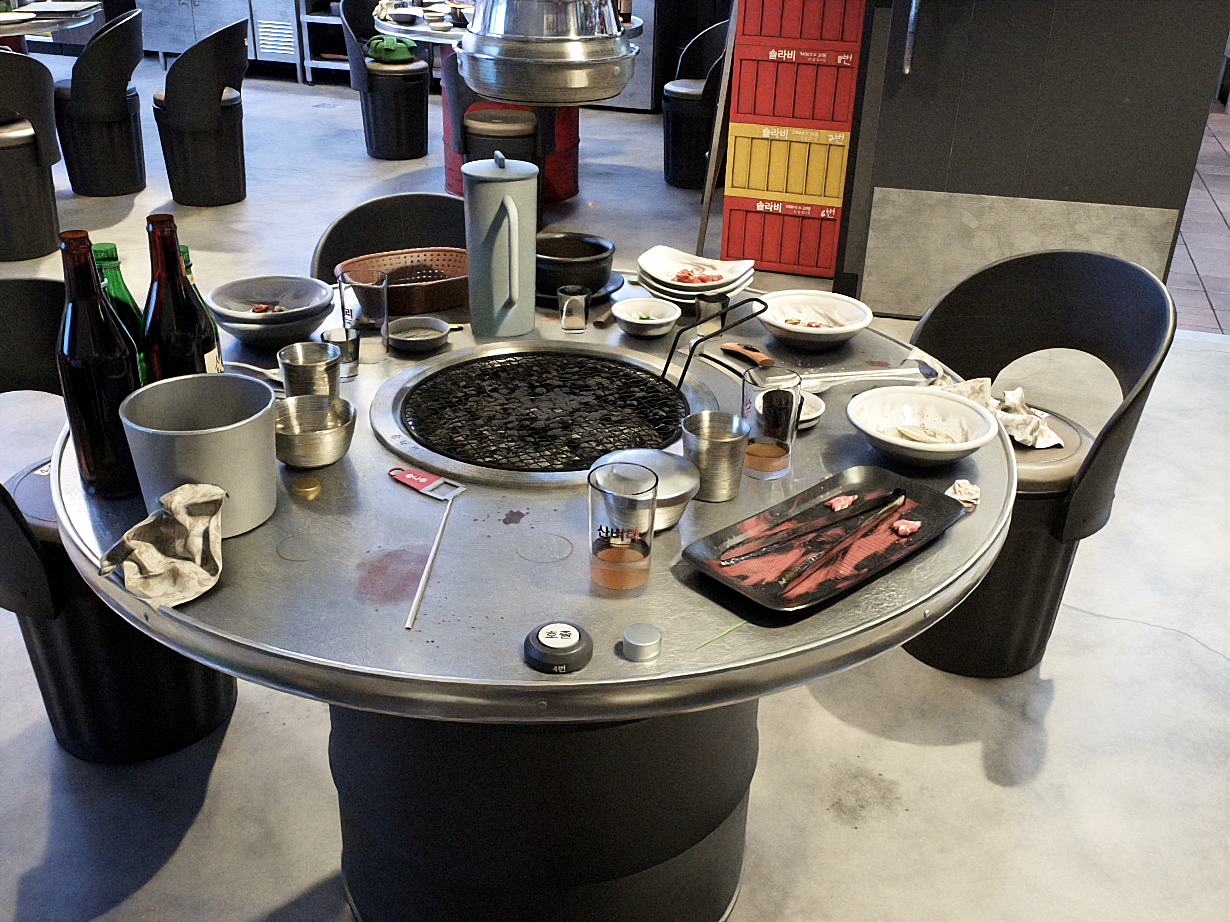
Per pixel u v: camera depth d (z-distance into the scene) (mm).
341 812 1580
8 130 3968
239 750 1908
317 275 2155
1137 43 3334
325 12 7286
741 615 1052
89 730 1836
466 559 1123
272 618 1028
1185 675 2160
